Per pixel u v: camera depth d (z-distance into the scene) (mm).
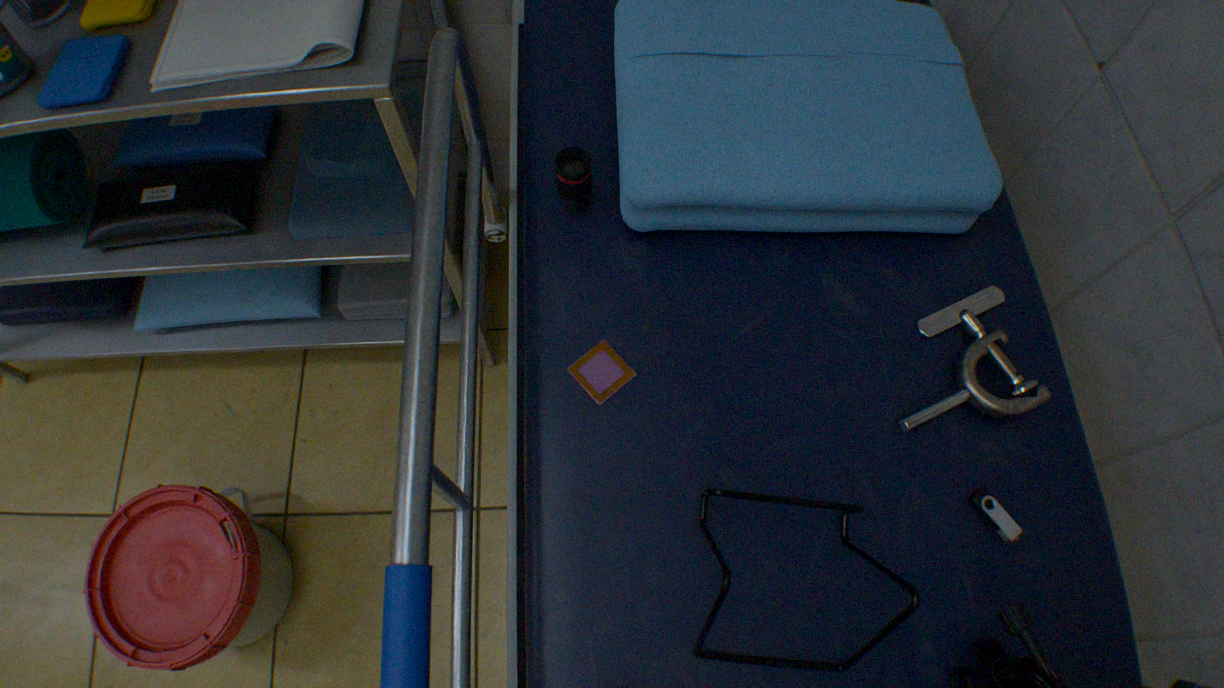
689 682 523
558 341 640
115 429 1414
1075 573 556
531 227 692
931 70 676
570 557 562
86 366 1473
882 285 668
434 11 1021
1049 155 775
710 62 673
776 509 579
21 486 1355
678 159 620
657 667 528
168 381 1462
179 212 992
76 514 1340
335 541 1332
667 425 607
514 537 623
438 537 1339
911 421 596
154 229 995
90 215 1051
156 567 1079
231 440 1411
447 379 1473
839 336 646
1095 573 556
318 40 672
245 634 1155
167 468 1383
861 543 567
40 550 1301
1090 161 704
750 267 674
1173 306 598
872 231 694
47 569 1286
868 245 687
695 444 600
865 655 531
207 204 998
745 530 572
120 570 1072
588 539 567
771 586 554
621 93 669
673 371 627
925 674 525
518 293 724
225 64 694
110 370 1470
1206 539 554
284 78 697
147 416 1428
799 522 575
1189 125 557
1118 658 526
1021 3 795
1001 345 623
